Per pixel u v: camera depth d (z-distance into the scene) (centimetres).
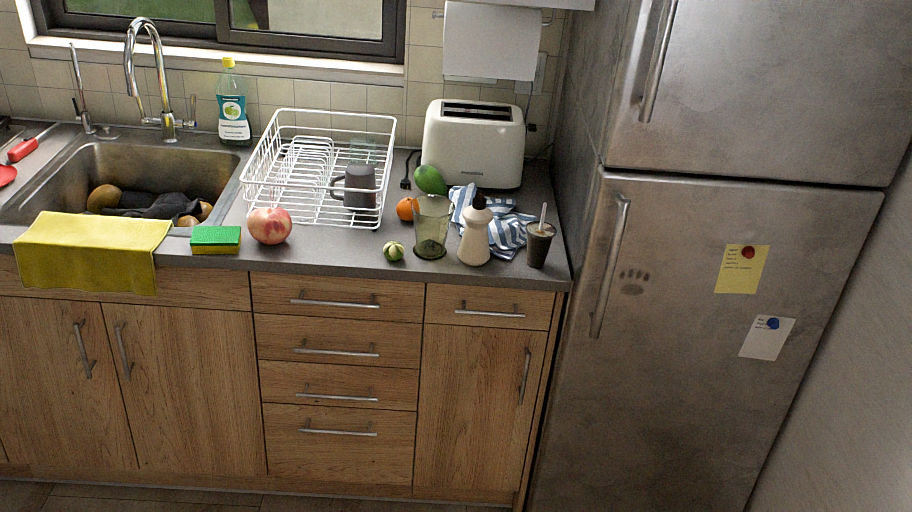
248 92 202.7
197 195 206.8
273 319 173.5
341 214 178.1
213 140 205.3
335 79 201.3
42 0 196.9
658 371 172.4
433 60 197.4
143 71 199.6
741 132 139.0
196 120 207.4
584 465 190.4
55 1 199.9
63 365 181.9
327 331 175.4
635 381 174.2
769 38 129.2
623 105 136.2
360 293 169.1
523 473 202.7
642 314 163.1
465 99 203.4
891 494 141.8
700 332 165.8
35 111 206.2
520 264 166.2
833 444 162.6
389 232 173.1
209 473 203.5
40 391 186.7
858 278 157.5
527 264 166.1
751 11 126.7
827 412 165.9
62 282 162.4
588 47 165.6
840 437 160.1
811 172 143.6
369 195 173.7
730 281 158.0
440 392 186.1
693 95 135.1
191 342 177.5
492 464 200.8
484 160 187.5
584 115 164.7
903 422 139.7
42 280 161.0
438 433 194.3
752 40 129.4
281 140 209.2
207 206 194.4
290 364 181.2
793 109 136.5
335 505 216.3
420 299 170.0
